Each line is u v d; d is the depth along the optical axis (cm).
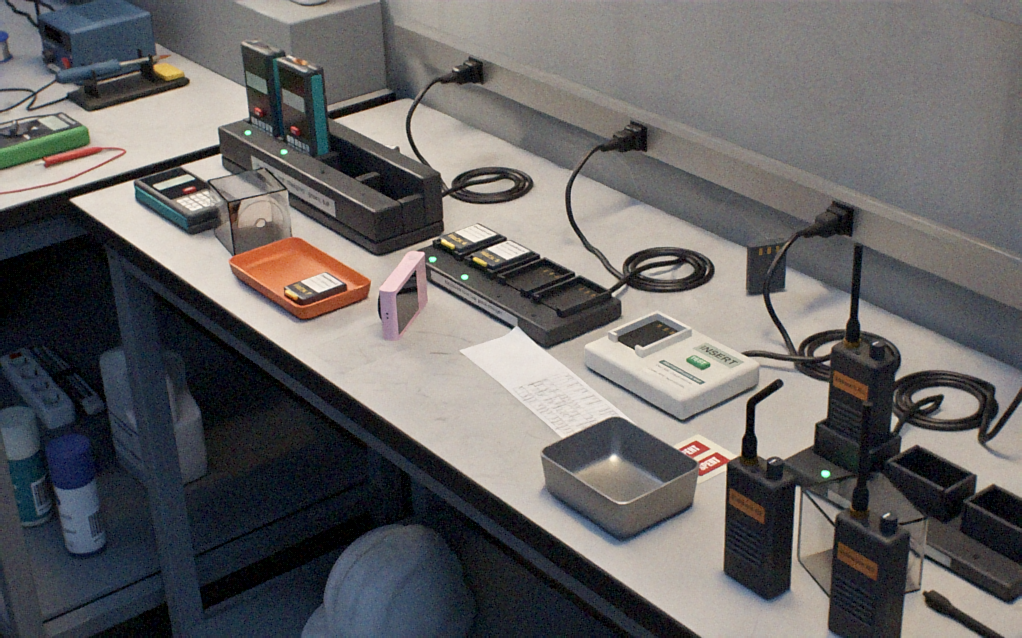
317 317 187.4
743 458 136.5
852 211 180.0
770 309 176.2
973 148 168.3
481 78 227.8
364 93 249.9
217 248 204.5
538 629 246.3
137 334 225.8
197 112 246.4
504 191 214.7
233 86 255.8
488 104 234.5
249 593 258.6
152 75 254.5
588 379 172.8
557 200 213.2
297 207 212.8
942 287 177.7
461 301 189.5
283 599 255.0
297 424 300.3
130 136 238.9
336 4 244.5
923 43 169.1
